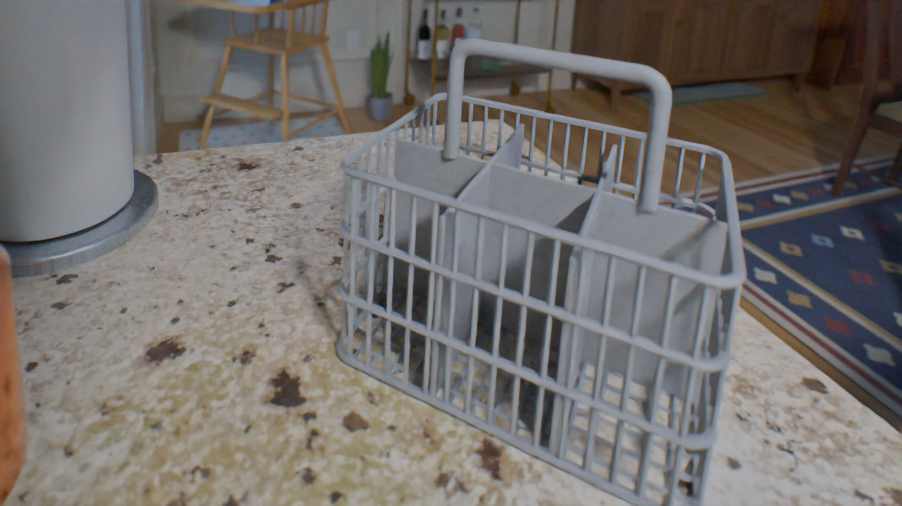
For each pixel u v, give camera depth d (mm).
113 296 372
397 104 3284
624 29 3169
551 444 270
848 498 258
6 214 395
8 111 382
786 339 1564
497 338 275
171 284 386
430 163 363
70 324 346
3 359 238
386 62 3008
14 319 253
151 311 360
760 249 1980
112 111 429
